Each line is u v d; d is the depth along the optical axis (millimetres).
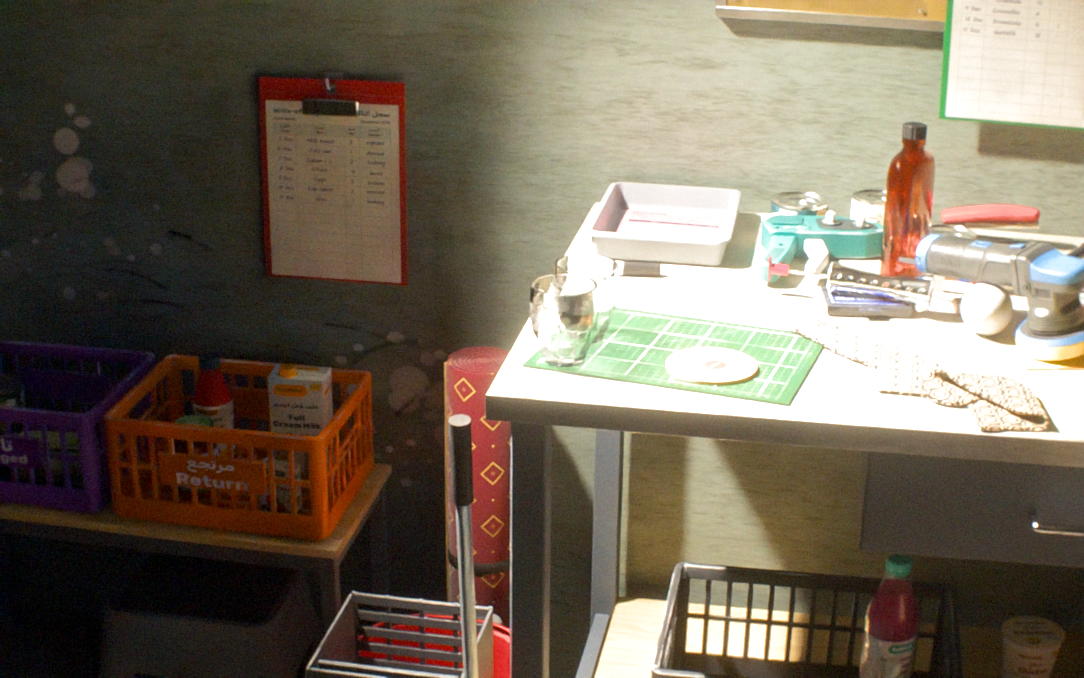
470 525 1930
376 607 2705
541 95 2394
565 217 2454
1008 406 1686
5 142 2577
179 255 2591
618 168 2412
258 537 2398
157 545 2433
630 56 2349
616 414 1724
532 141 2421
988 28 2208
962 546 1722
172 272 2604
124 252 2607
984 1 2196
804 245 2180
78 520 2434
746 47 2314
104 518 2440
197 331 2634
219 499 2482
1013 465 1679
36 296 2667
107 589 2852
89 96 2522
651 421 1720
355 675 2054
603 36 2346
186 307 2622
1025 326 1880
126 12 2461
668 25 2323
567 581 2674
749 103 2342
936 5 2226
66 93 2527
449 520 2541
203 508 2399
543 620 1869
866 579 2265
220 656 2510
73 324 2672
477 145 2438
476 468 2466
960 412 1706
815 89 2318
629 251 2158
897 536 1731
